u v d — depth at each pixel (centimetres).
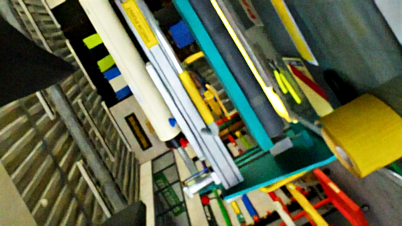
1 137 479.2
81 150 726.7
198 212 742.2
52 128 659.2
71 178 612.6
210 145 131.0
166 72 131.6
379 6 52.8
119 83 1148.7
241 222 616.7
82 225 556.4
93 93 1088.3
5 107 537.8
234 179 130.7
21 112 589.8
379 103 68.3
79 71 1076.0
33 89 11.0
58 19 1169.9
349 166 70.2
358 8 60.9
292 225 486.6
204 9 129.1
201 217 720.6
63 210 541.6
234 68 128.8
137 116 1159.0
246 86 128.6
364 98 71.2
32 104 647.6
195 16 128.2
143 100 140.4
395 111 68.1
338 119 69.8
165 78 131.6
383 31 57.9
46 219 481.9
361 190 418.7
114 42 140.2
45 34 978.5
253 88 128.6
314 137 131.8
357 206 424.0
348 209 468.3
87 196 636.7
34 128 585.4
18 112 579.9
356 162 65.2
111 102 1163.3
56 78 11.3
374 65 66.1
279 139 129.7
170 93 131.6
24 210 287.1
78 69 1108.2
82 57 1166.9
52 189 530.6
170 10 885.5
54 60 10.1
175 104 132.5
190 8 128.3
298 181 628.0
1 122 514.1
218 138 130.8
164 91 128.3
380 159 65.2
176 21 885.0
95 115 973.0
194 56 685.2
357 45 67.8
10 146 501.4
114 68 1157.2
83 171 580.6
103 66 1156.6
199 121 131.2
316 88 97.7
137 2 122.1
